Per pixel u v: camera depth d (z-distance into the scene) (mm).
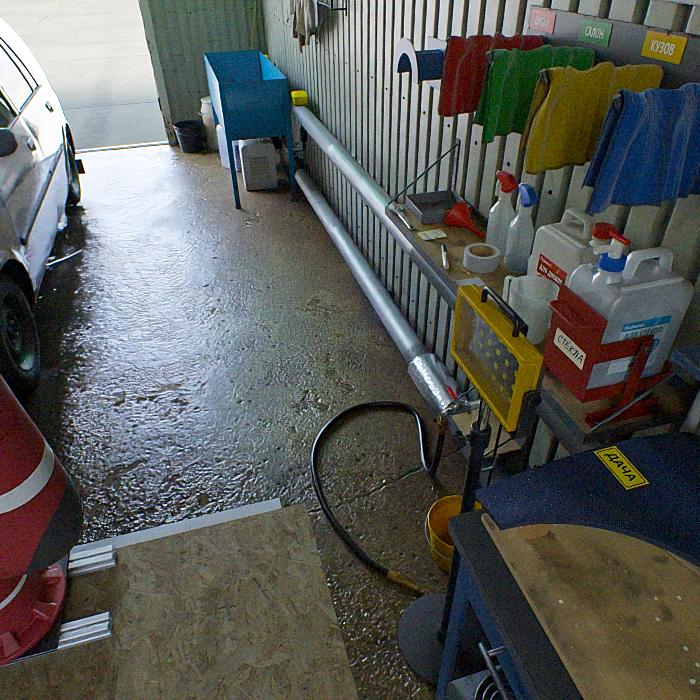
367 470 2330
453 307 1937
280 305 3375
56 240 4160
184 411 2639
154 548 1093
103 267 3805
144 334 3156
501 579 970
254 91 4104
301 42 3616
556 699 818
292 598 1006
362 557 1981
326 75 3613
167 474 2333
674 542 840
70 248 4051
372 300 2931
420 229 1925
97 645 945
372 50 2713
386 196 2604
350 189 3558
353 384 2775
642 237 1259
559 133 1131
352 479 2294
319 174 4344
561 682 836
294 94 4022
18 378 2568
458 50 1397
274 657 925
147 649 939
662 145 950
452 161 2121
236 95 4086
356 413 2607
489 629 1034
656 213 1208
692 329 1171
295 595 1011
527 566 965
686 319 1182
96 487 2284
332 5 2948
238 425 2558
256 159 4744
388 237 2996
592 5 1278
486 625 1045
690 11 1057
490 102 1274
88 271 3766
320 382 2792
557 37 1404
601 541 1002
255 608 992
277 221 4360
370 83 2827
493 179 1839
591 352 1079
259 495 2236
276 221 4360
